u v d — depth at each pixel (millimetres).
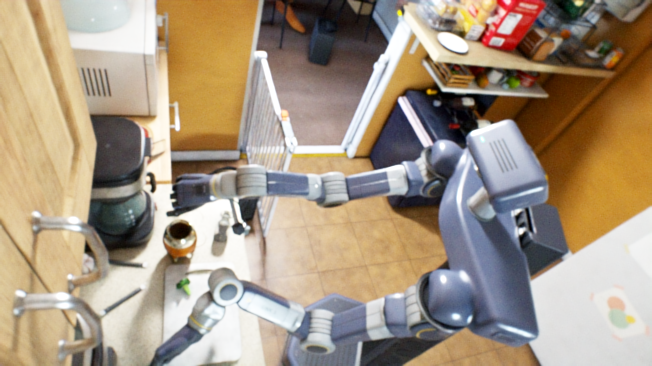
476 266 752
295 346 1604
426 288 779
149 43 1219
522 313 703
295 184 908
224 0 1666
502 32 1931
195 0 1633
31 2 355
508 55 1994
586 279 1830
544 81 2686
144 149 847
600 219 2467
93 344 376
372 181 1063
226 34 1796
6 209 271
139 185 845
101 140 825
